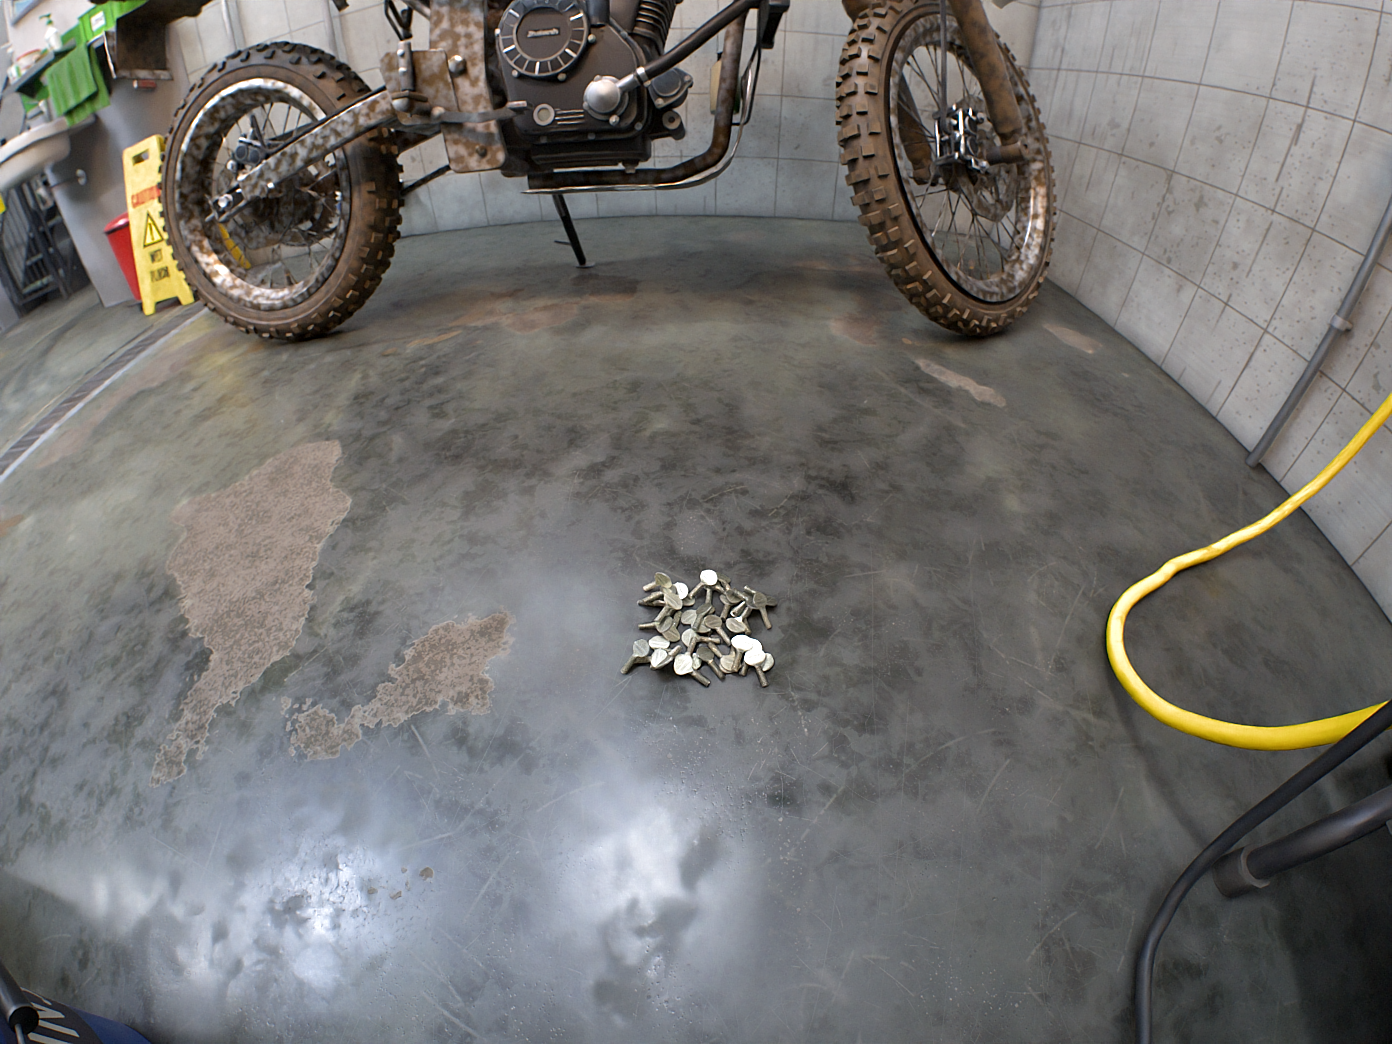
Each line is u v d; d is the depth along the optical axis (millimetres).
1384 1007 164
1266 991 219
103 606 468
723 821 360
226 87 643
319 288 904
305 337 980
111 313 1538
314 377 860
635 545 555
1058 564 537
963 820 353
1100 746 386
